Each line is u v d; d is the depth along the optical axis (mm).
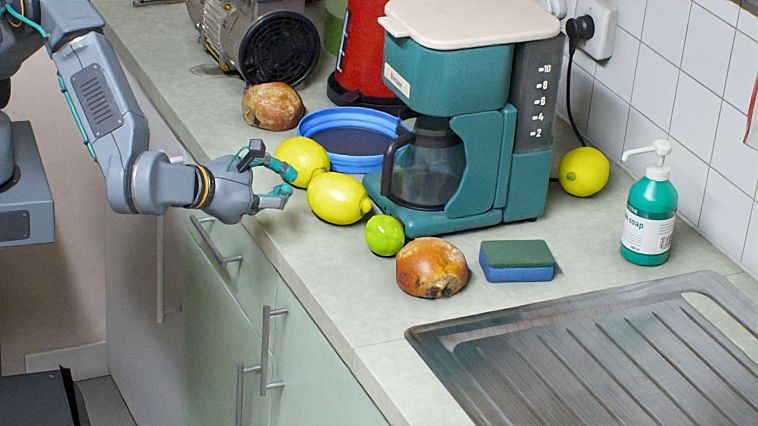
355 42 2617
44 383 3014
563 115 2686
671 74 2379
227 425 2633
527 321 2120
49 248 3290
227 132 2556
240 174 2138
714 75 2282
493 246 2228
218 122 2586
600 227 2364
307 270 2199
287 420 2349
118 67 2111
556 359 2055
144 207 2039
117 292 3250
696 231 2374
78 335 3422
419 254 2149
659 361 2068
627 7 2461
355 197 2277
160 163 2054
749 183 2244
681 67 2353
